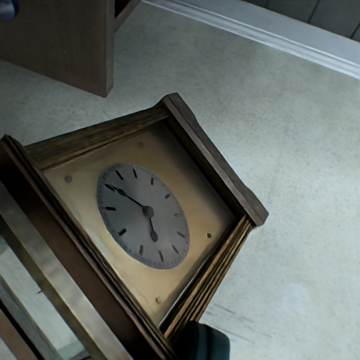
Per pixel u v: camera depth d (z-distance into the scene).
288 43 1.035
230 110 0.881
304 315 0.641
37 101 0.816
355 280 0.690
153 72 0.914
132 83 0.884
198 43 0.999
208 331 0.104
